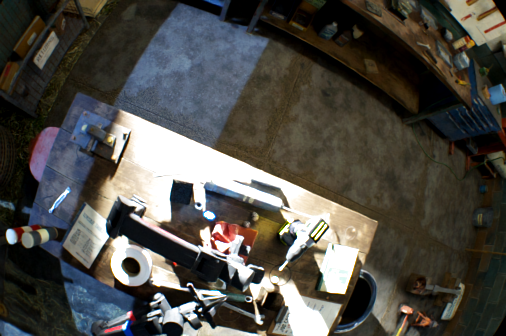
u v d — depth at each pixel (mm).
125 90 1820
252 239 1070
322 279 1103
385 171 2300
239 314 1025
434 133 2568
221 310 1010
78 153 933
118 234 567
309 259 1122
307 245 907
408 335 2262
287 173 2057
